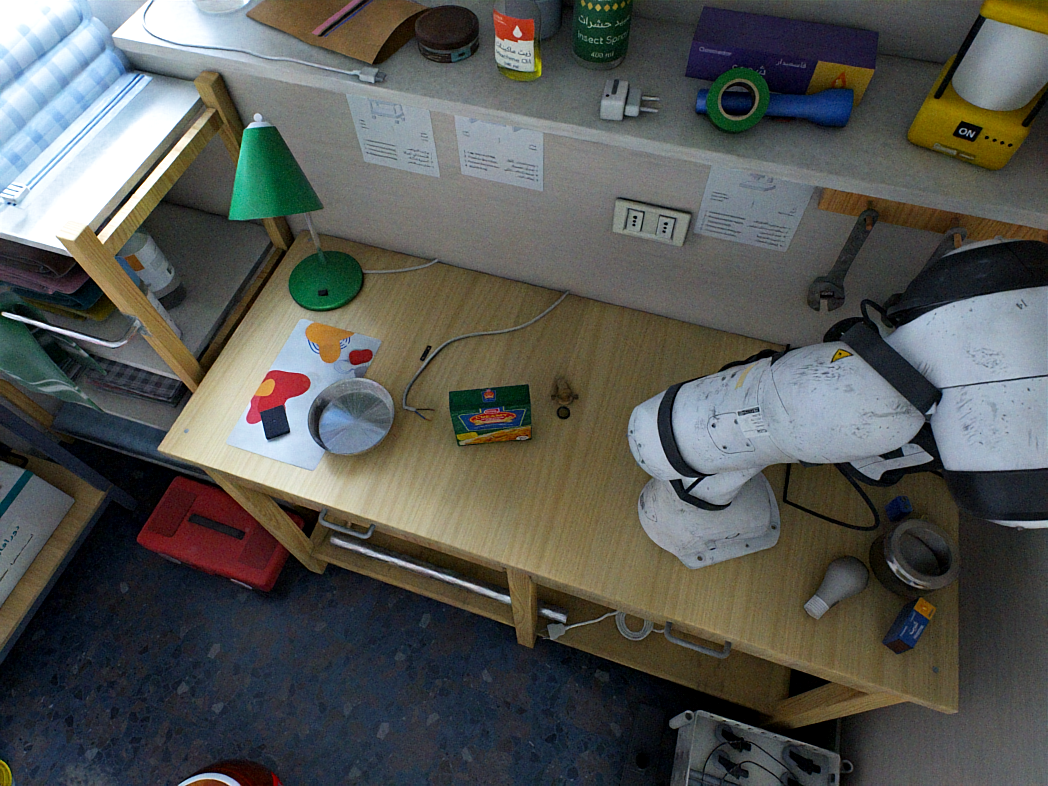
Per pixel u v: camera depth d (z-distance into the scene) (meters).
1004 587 1.135
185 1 0.898
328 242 1.448
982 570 1.213
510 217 1.230
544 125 0.759
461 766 1.683
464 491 1.144
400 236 1.384
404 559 1.768
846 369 0.542
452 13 0.819
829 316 1.176
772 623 1.019
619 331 1.303
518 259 1.322
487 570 1.782
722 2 0.804
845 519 1.098
